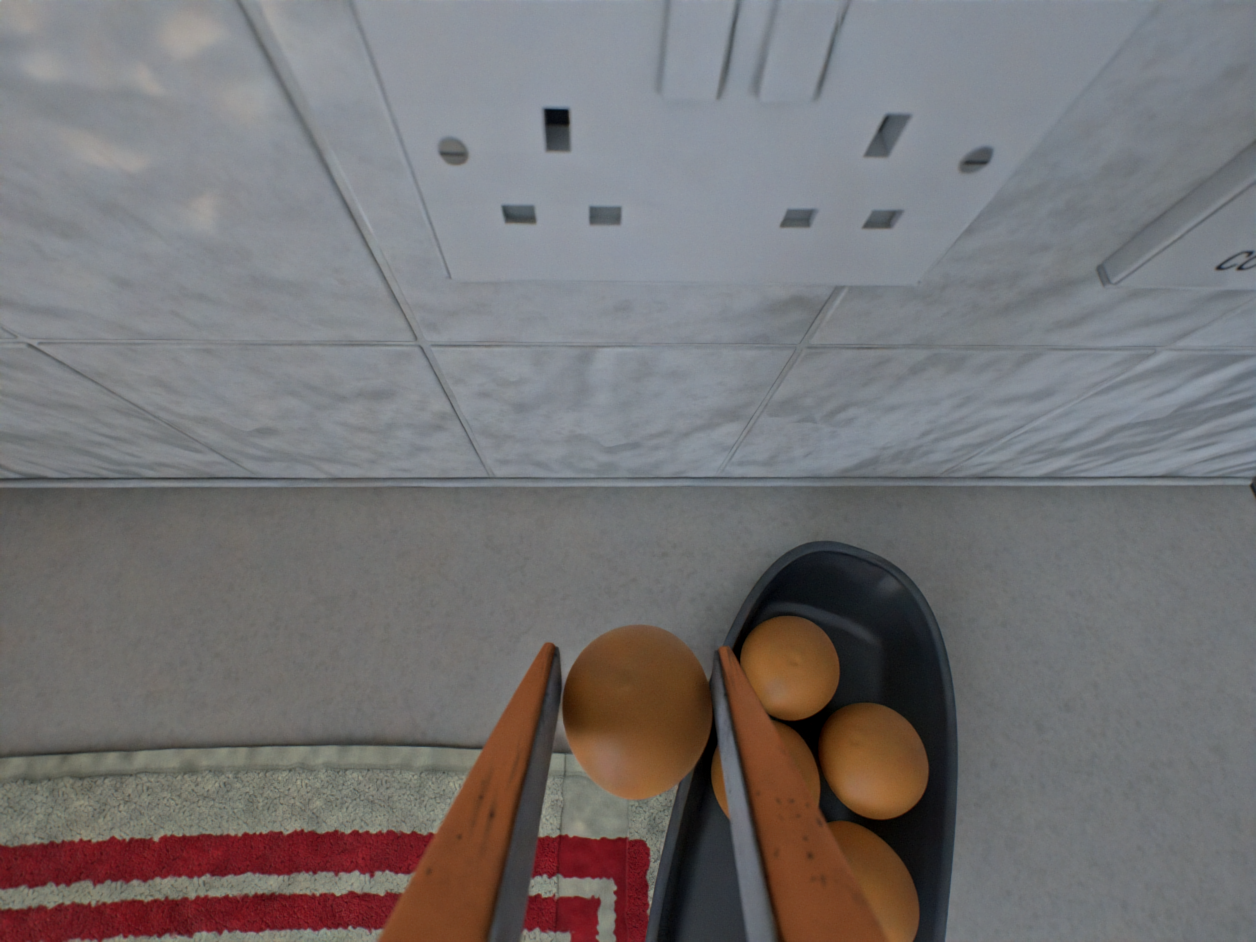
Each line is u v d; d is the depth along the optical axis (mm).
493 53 98
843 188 127
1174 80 112
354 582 320
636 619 317
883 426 274
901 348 209
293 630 310
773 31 93
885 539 338
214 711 294
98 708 293
